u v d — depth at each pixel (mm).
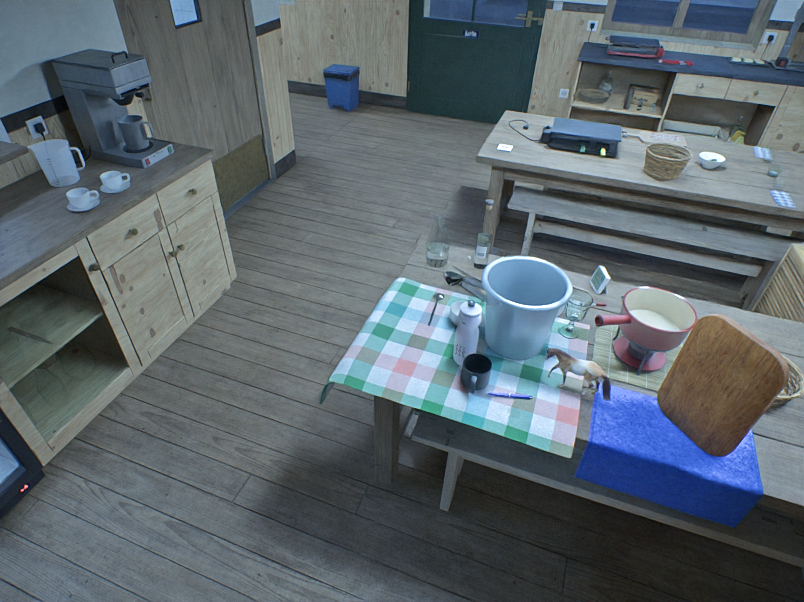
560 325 1888
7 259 1867
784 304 2611
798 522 1630
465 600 1856
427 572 1929
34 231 2017
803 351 1807
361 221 3903
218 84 3536
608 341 1823
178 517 2078
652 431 1527
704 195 2727
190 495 2154
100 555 1956
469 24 5004
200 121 3461
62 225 2054
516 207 3219
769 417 1579
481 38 5040
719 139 4484
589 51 4504
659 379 1687
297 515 2094
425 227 3850
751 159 3086
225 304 3120
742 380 1306
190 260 2728
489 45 5048
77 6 2420
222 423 2441
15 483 2007
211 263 2903
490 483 2220
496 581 1908
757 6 4399
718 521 1491
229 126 3754
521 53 4990
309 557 1965
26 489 2100
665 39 4615
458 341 1657
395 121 5535
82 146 2625
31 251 1909
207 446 2340
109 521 2060
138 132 2448
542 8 4741
